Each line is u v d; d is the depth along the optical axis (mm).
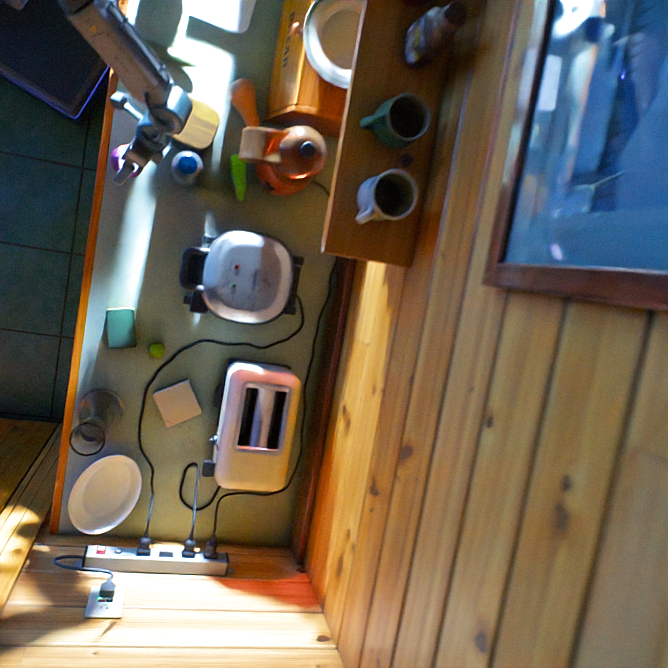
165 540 1621
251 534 1673
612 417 612
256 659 1203
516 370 787
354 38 1371
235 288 1468
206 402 1595
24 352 2311
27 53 1958
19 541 1449
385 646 1053
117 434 1552
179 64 1448
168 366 1559
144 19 1437
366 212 1065
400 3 1107
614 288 603
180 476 1605
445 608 881
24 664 1080
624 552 573
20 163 2221
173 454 1593
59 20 1967
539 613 677
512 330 809
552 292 700
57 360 2344
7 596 1236
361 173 1132
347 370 1488
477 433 859
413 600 975
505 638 730
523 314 790
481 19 1044
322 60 1349
